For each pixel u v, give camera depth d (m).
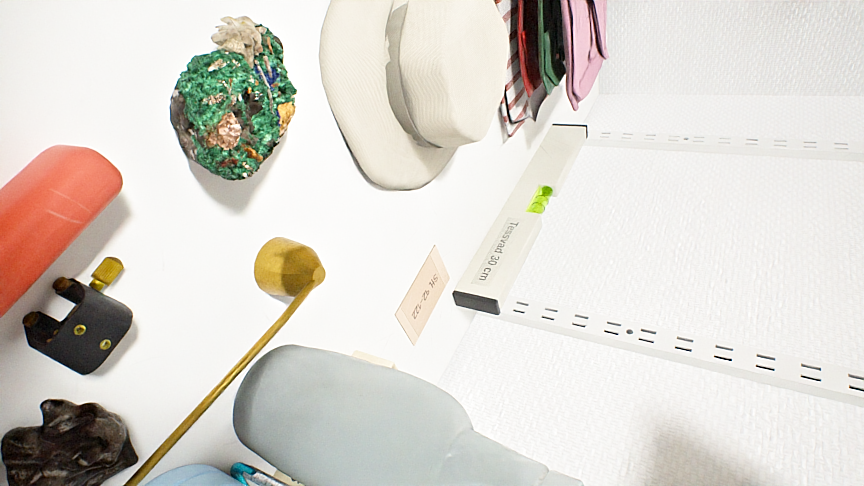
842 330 0.453
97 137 0.195
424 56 0.302
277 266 0.265
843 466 0.371
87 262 0.199
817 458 0.379
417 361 0.444
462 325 0.515
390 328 0.398
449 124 0.326
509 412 0.462
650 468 0.399
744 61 0.756
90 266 0.200
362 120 0.317
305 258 0.268
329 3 0.287
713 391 0.435
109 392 0.214
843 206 0.566
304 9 0.275
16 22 0.169
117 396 0.217
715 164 0.671
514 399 0.471
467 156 0.469
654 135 0.734
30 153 0.177
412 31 0.303
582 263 0.585
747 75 0.766
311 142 0.294
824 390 0.405
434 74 0.305
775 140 0.662
